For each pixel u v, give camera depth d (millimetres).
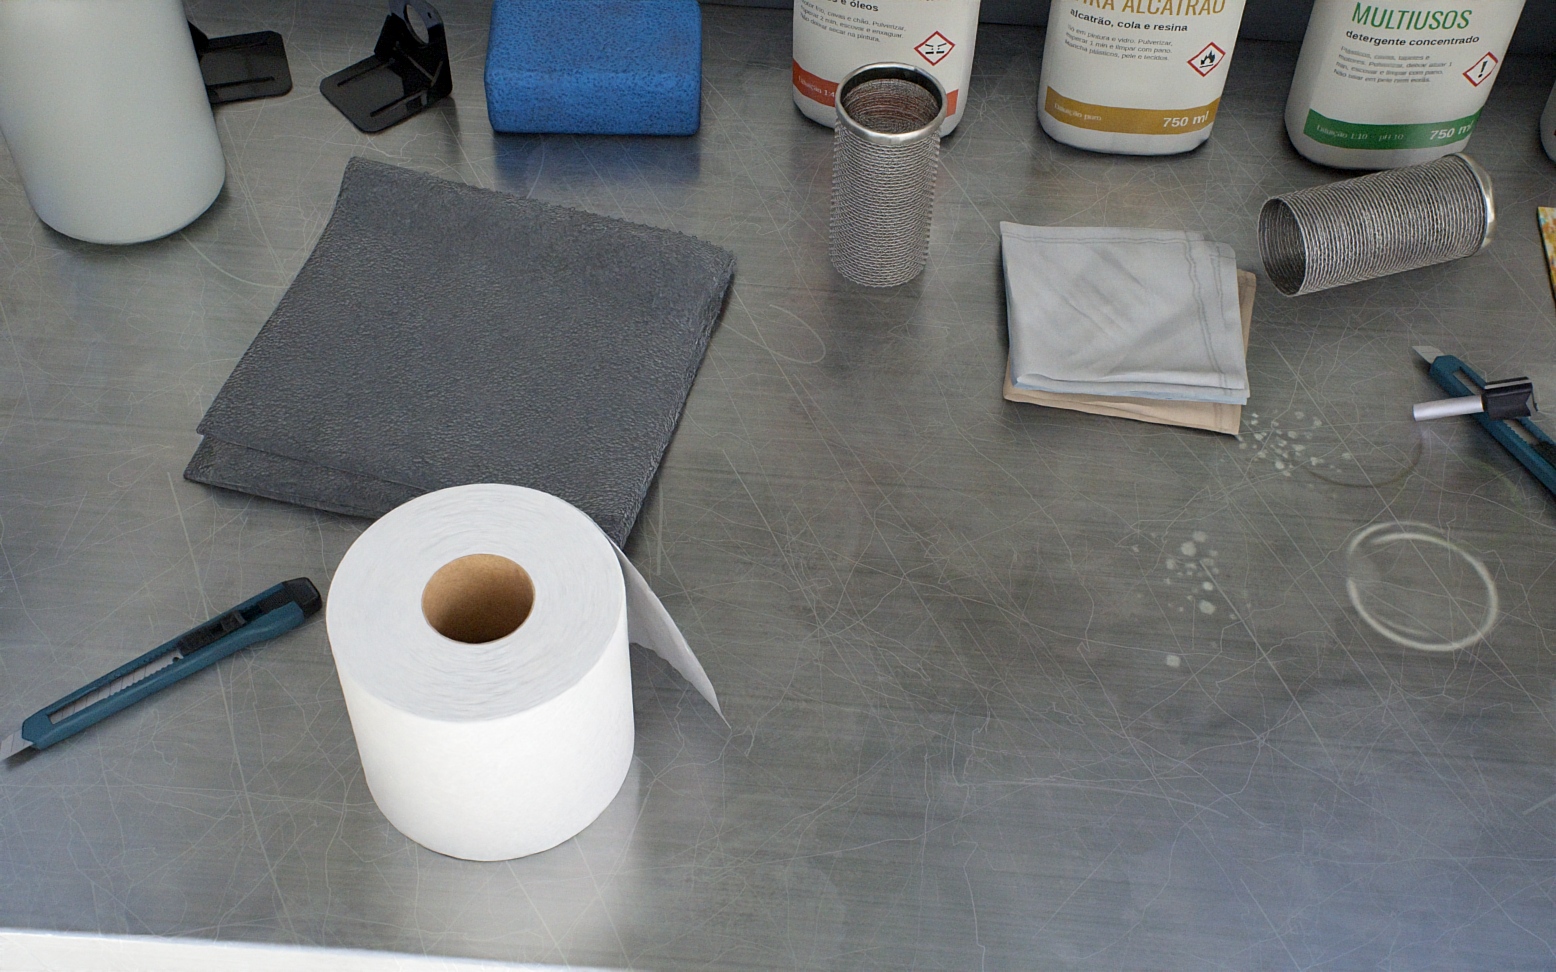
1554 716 854
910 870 799
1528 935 791
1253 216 1039
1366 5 981
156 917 780
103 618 865
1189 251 1004
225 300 983
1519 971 781
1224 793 825
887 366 968
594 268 982
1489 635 879
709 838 806
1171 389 942
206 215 1019
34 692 842
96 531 894
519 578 771
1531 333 992
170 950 780
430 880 792
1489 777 834
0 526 895
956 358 972
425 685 729
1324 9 1008
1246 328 985
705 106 1082
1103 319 973
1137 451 938
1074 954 779
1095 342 964
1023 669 861
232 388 930
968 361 971
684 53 1047
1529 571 901
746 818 812
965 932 784
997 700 850
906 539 903
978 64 1109
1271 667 865
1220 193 1049
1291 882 801
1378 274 994
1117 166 1061
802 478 923
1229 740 841
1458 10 980
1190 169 1060
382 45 1093
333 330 954
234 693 843
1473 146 1076
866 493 919
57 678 846
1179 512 916
